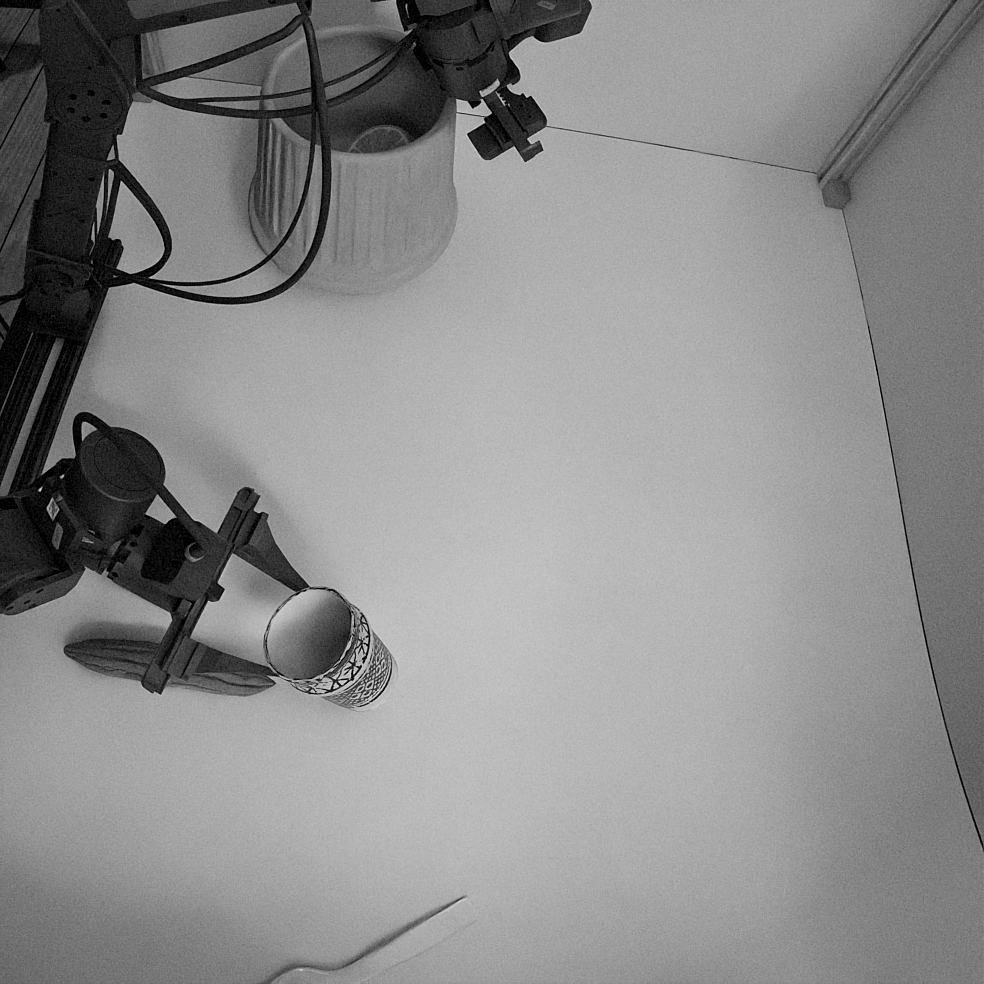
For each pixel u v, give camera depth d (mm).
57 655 656
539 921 533
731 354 829
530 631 670
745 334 843
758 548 704
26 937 527
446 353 837
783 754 595
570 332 849
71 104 529
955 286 697
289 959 521
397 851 565
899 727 603
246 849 566
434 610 684
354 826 577
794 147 953
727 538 712
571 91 964
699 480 748
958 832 561
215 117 1033
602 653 655
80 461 490
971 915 534
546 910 537
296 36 981
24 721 621
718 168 985
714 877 546
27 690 637
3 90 2312
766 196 958
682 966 515
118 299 876
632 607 678
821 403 791
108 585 696
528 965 517
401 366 828
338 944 526
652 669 644
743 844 558
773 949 521
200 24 993
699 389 806
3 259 1959
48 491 504
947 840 558
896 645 642
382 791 593
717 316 858
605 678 642
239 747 615
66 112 535
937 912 534
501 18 506
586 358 831
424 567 707
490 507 740
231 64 1043
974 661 587
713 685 632
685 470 755
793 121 918
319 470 764
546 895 543
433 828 575
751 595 678
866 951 521
